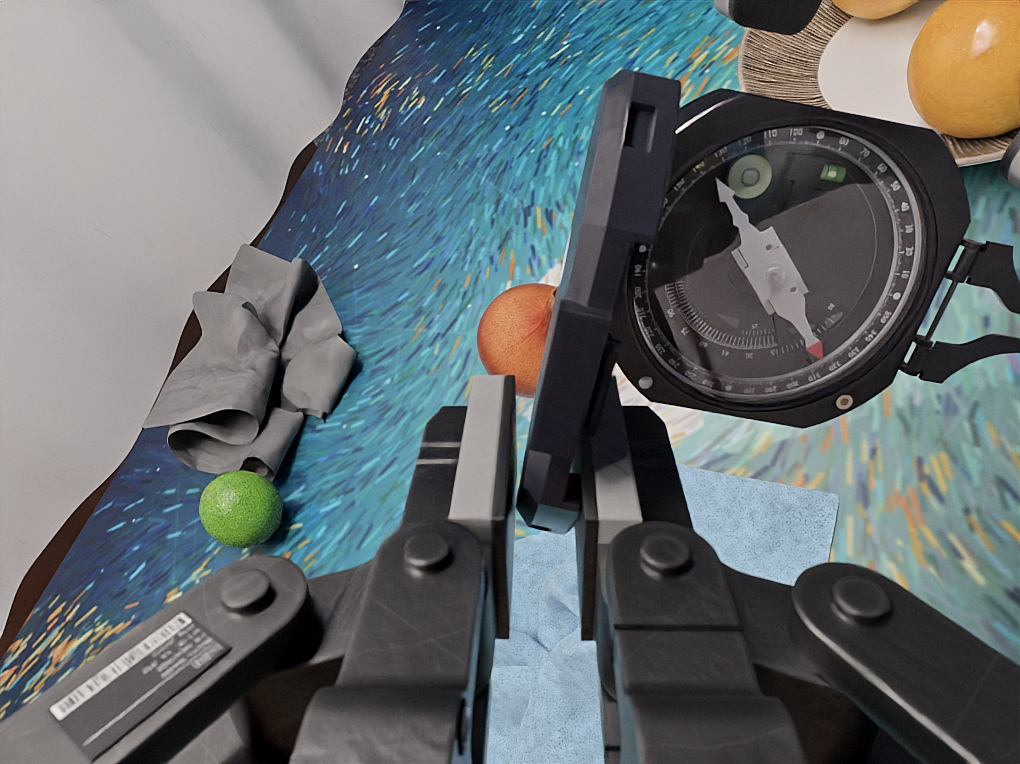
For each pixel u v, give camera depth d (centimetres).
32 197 55.6
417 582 7.2
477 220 58.2
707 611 6.7
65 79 54.3
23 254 54.7
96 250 60.4
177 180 63.2
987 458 34.5
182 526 55.6
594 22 64.3
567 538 40.6
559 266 52.0
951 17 37.1
